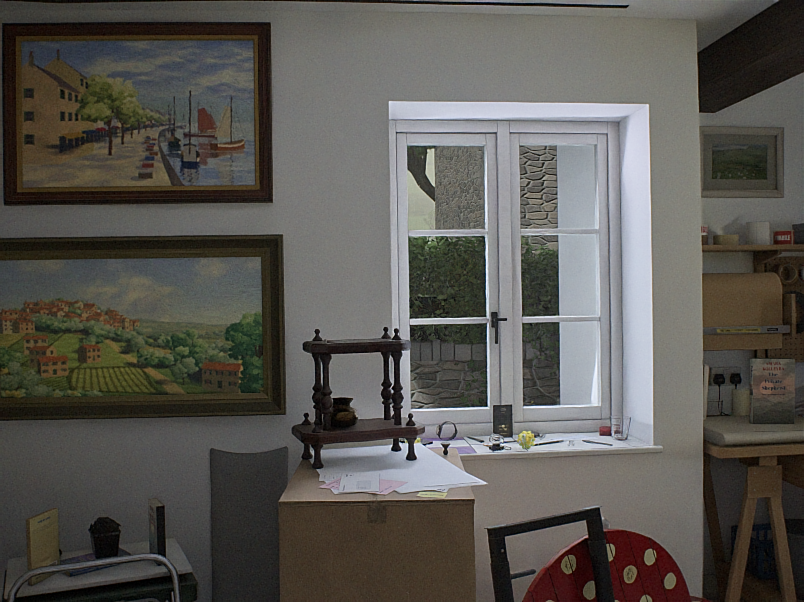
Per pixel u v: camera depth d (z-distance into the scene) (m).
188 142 2.757
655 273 2.924
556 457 2.895
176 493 2.776
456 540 2.051
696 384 2.941
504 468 2.879
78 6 2.697
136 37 2.724
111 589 2.335
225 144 2.768
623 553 2.398
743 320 3.363
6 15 2.714
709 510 3.516
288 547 2.050
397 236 3.165
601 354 3.230
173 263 2.747
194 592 2.392
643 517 2.926
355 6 2.773
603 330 3.230
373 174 2.830
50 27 2.688
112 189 2.731
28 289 2.706
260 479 2.752
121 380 2.742
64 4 2.673
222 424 2.789
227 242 2.742
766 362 3.055
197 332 2.761
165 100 2.746
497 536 2.141
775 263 3.611
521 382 3.202
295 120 2.805
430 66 2.846
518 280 3.198
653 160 2.921
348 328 2.826
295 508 2.050
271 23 2.795
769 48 2.783
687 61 2.930
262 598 2.676
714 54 3.196
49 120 2.712
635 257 3.077
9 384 2.708
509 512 2.881
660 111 2.922
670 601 2.478
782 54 2.727
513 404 3.200
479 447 2.949
